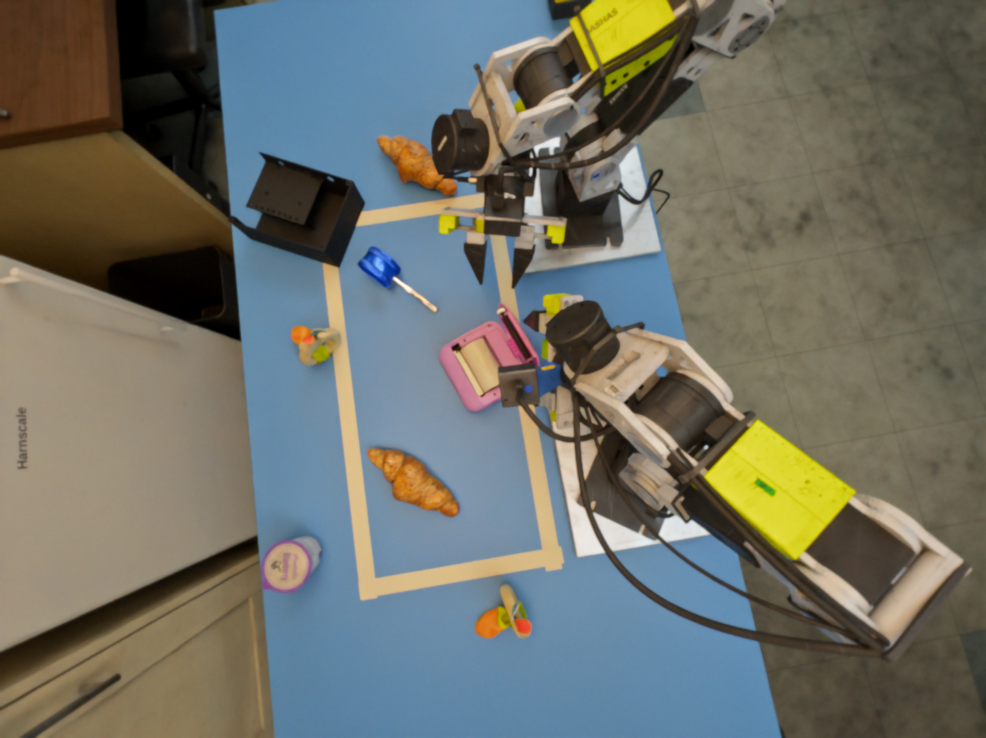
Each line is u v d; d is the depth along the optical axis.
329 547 0.648
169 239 1.117
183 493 0.892
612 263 0.708
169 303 1.297
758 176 1.481
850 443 1.346
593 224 0.695
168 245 1.143
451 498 0.633
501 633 0.627
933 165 1.480
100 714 0.670
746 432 0.328
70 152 0.785
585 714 0.611
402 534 0.649
